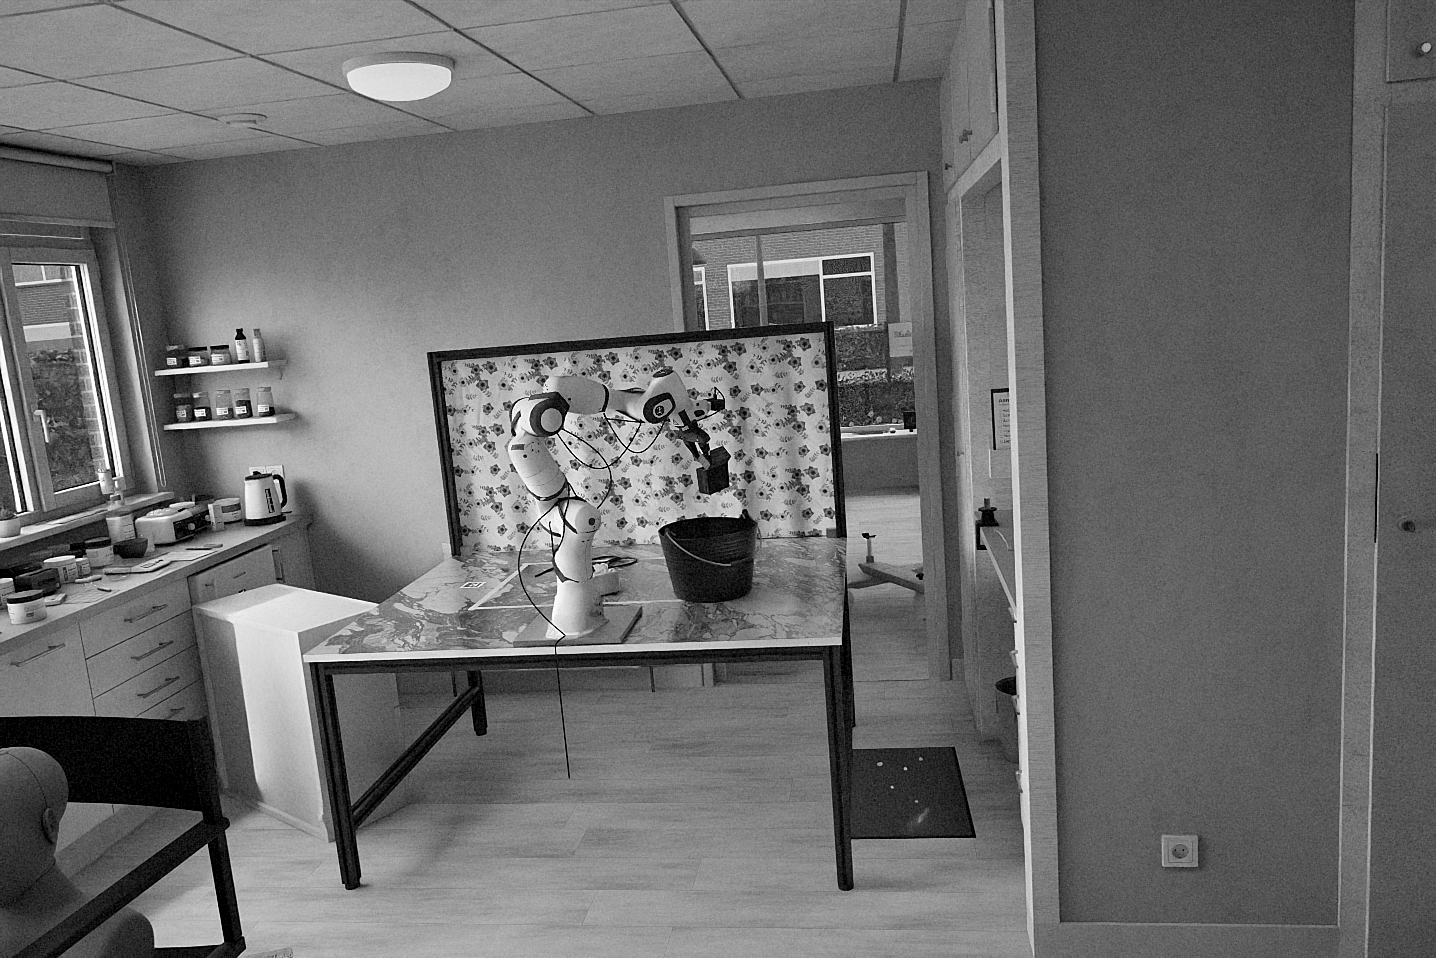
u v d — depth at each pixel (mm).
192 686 4279
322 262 4939
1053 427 2602
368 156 4819
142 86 3433
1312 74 2384
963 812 3633
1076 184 2497
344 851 3458
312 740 3734
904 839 3499
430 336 4924
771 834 3602
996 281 3880
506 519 4535
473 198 4781
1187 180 2460
